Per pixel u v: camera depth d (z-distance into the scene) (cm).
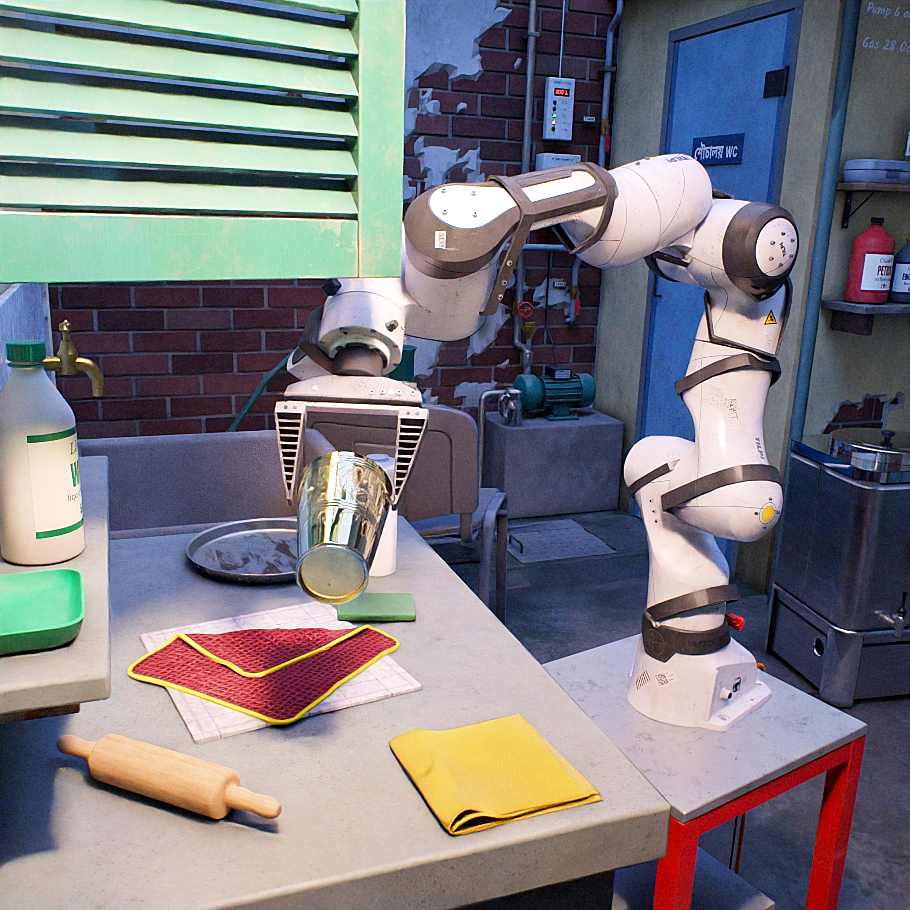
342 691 98.8
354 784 83.8
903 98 287.3
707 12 329.5
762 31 303.6
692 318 350.1
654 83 363.6
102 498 103.5
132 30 322.7
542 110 382.8
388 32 77.3
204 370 362.2
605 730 127.5
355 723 93.7
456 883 76.2
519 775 84.9
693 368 123.0
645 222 104.7
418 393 91.3
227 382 366.6
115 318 346.0
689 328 352.3
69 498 84.1
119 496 202.6
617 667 145.4
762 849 190.5
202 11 69.6
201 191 72.4
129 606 118.8
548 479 390.5
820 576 248.4
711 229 111.6
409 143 367.3
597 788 84.4
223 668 102.3
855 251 285.2
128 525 204.9
